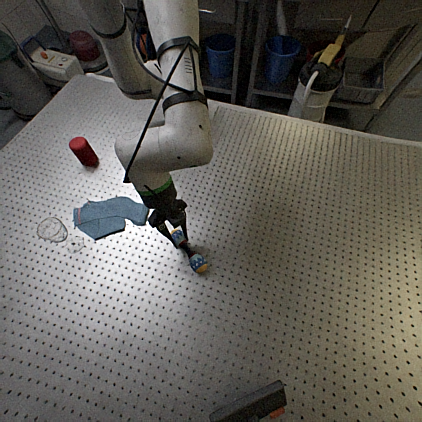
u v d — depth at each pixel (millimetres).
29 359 703
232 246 849
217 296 772
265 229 879
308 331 723
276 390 598
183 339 718
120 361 694
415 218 893
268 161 1027
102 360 696
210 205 929
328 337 716
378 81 2125
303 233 870
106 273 812
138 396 658
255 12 2116
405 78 1770
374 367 687
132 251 846
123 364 700
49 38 2860
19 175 1006
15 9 2586
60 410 652
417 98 2371
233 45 2151
